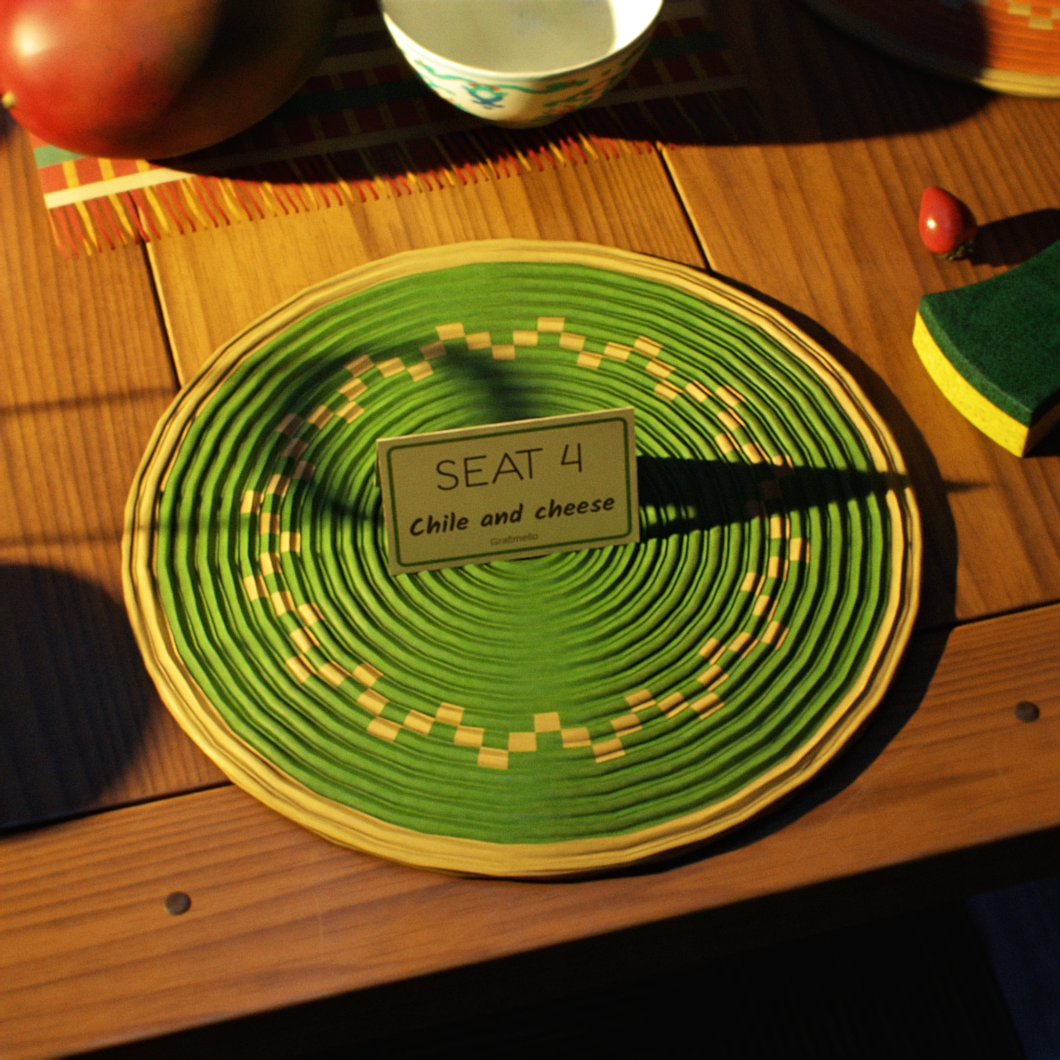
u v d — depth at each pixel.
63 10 1.007
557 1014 1.172
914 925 1.207
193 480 0.971
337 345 1.013
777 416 0.993
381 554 0.951
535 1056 1.159
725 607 0.938
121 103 1.013
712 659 0.924
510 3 1.115
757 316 1.024
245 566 0.947
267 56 1.027
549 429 0.925
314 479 0.972
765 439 0.986
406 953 0.857
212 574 0.944
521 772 0.894
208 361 1.007
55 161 1.079
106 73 1.007
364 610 0.936
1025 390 0.974
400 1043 1.159
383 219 1.063
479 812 0.884
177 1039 0.843
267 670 0.919
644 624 0.933
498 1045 1.161
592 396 0.999
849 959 1.187
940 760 0.905
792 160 1.086
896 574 0.947
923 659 0.931
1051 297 1.003
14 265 1.046
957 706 0.919
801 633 0.931
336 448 0.981
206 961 0.855
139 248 1.052
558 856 0.874
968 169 1.084
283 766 0.895
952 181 1.080
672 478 0.975
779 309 1.035
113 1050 0.838
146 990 0.848
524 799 0.887
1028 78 1.111
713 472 0.977
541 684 0.916
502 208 1.068
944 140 1.095
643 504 0.967
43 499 0.972
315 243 1.054
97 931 0.861
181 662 0.922
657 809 0.885
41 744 0.906
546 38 1.110
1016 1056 1.175
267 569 0.946
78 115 1.017
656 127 1.094
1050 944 1.705
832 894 0.884
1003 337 0.990
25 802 0.891
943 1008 1.181
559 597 0.940
